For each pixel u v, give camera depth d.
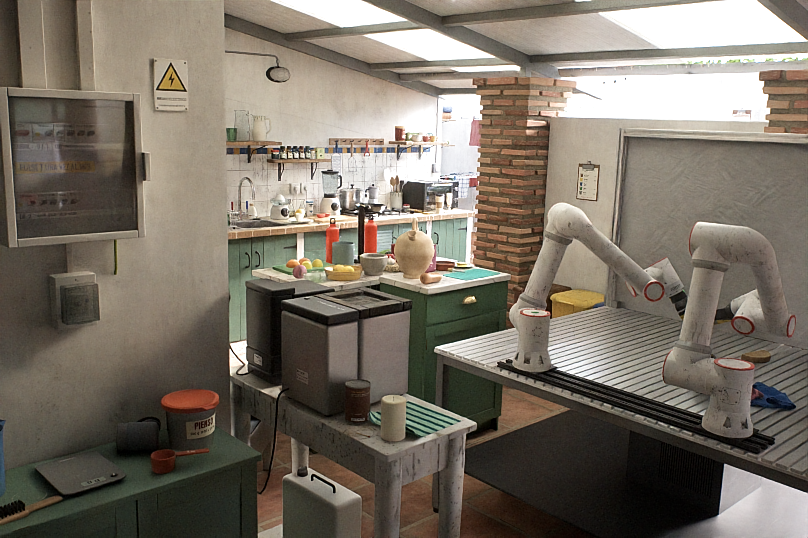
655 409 2.574
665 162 3.799
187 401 2.270
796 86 3.833
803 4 3.490
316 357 2.222
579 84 5.754
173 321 2.400
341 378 2.233
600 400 2.676
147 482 2.067
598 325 3.696
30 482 2.048
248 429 2.662
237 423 2.628
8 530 1.812
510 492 3.101
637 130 3.844
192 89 2.322
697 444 2.418
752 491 3.160
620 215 4.001
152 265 2.324
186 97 2.309
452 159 11.505
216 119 2.391
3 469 1.969
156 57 2.231
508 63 5.463
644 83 9.631
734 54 4.294
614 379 2.916
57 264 2.134
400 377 2.398
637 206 3.939
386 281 3.938
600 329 3.624
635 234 3.965
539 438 3.641
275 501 3.445
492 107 5.343
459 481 2.256
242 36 5.795
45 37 2.022
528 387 2.912
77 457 2.163
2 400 2.093
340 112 6.523
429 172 7.344
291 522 2.651
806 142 3.260
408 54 5.952
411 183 6.854
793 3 3.435
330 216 6.166
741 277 3.574
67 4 2.046
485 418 4.193
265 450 3.726
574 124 5.124
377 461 2.071
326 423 2.194
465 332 3.979
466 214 6.879
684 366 2.422
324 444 2.278
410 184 6.865
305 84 6.242
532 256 5.384
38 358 2.140
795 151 3.340
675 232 3.799
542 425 3.799
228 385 2.573
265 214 6.169
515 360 2.941
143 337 2.341
